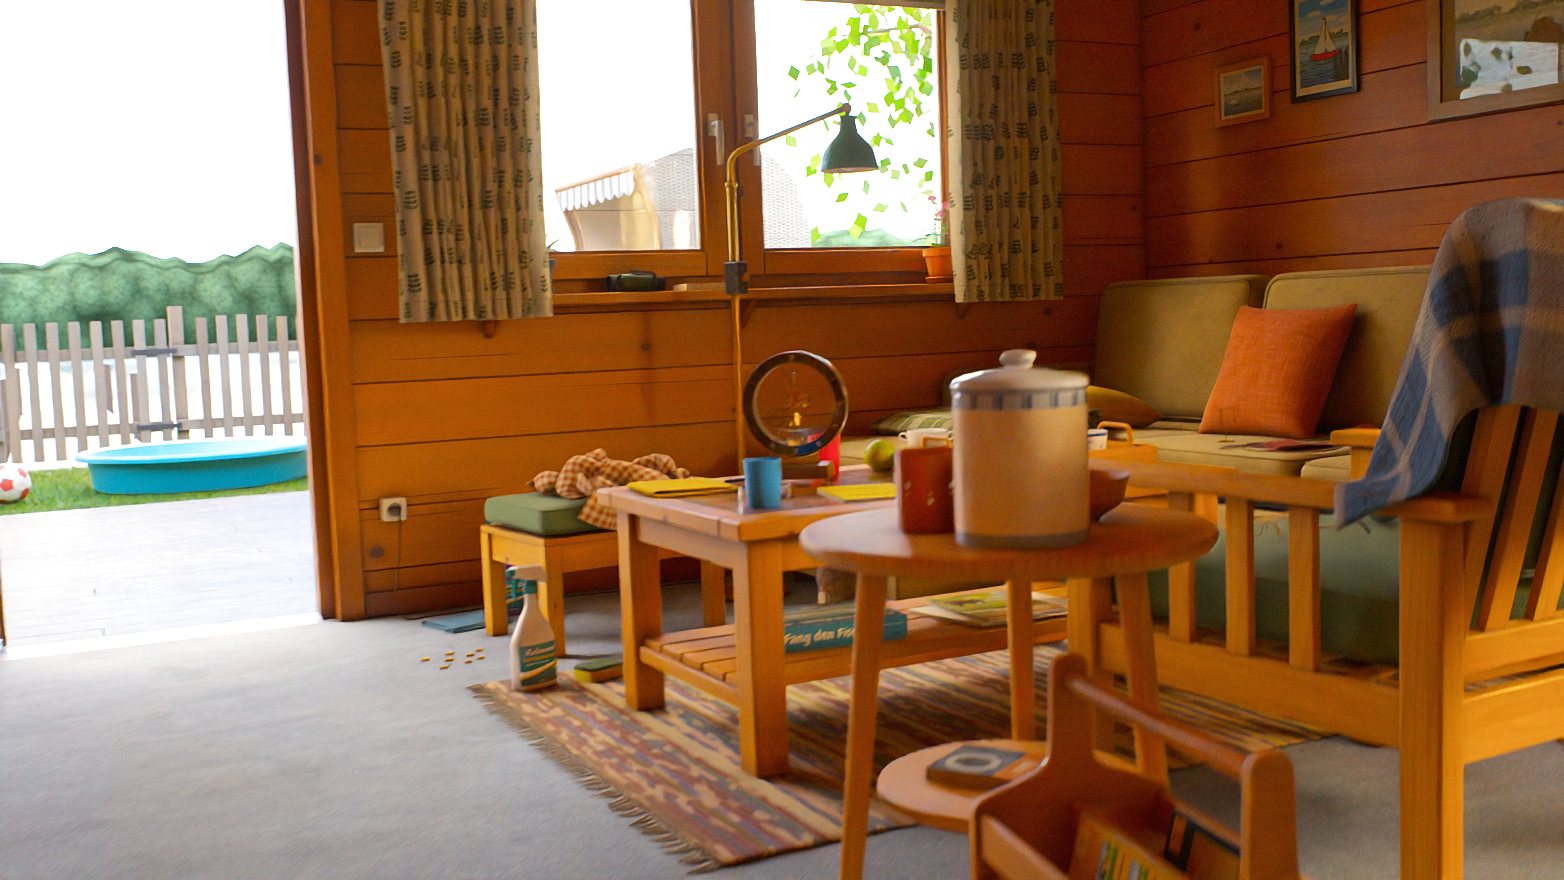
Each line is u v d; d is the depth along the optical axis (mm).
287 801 2547
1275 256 4732
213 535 5985
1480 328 1726
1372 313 3884
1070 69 5104
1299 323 3955
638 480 3658
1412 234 4254
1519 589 1936
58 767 2800
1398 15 4244
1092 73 5145
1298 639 1944
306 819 2449
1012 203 4802
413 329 4170
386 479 4161
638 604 3012
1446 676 1747
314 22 3990
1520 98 3899
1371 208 4378
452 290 4014
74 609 4446
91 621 4240
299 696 3282
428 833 2360
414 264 3985
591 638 3775
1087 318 5195
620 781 2573
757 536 2491
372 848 2301
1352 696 1870
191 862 2267
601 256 4430
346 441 4089
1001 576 1578
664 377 4511
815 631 2834
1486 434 1719
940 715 2915
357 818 2445
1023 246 4831
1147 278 5285
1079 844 1560
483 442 4277
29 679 3543
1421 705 1768
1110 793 1622
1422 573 1754
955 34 4667
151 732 3026
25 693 3402
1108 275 5225
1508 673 1919
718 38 4555
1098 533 1727
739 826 2318
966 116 4702
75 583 4921
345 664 3582
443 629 3935
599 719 2976
